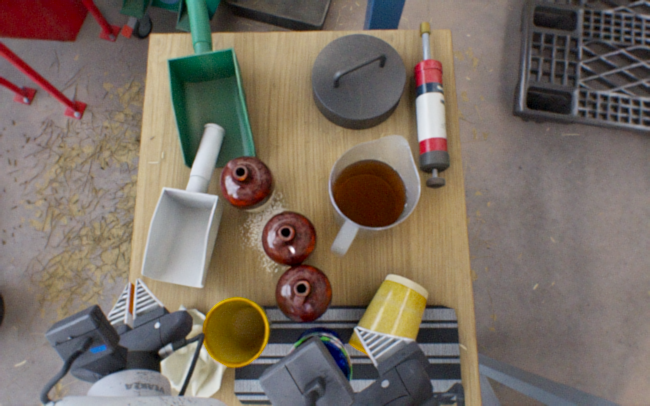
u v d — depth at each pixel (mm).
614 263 1425
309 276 513
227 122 656
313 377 234
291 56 681
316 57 679
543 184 1487
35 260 1471
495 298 1409
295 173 639
